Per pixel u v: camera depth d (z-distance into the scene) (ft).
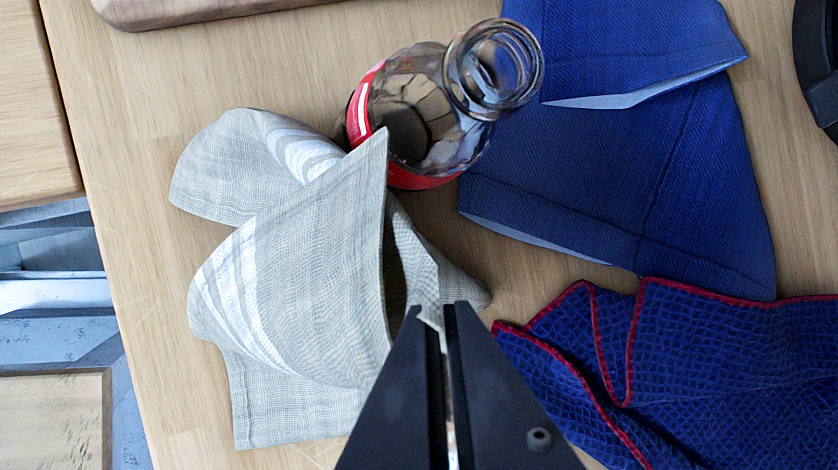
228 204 0.883
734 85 1.177
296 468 0.990
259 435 0.952
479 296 0.991
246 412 0.957
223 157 0.834
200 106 0.946
